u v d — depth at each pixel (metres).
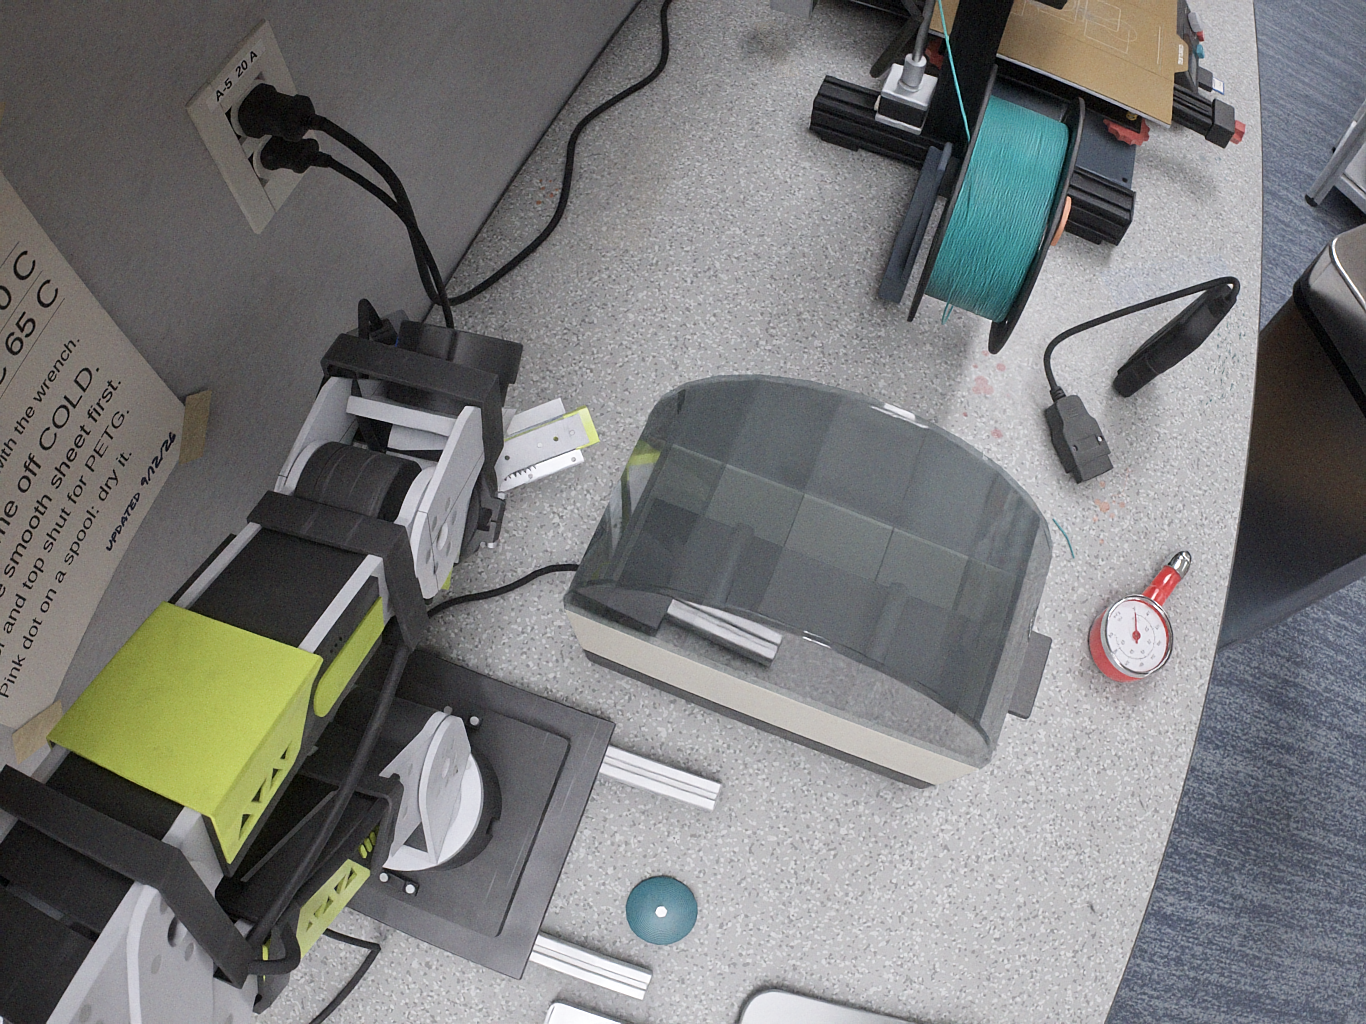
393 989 0.588
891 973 0.593
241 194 0.482
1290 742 1.412
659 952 0.601
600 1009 0.586
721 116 0.853
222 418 0.558
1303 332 0.799
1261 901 1.314
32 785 0.229
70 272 0.380
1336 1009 1.226
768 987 0.591
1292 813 1.366
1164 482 0.720
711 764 0.647
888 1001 0.586
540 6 0.731
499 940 0.578
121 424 0.461
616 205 0.814
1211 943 1.295
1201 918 1.312
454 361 0.435
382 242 0.667
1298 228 1.817
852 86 0.802
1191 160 0.851
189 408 0.515
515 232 0.804
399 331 0.451
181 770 0.254
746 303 0.776
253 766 0.265
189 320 0.490
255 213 0.502
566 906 0.612
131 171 0.394
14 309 0.352
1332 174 1.732
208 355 0.520
